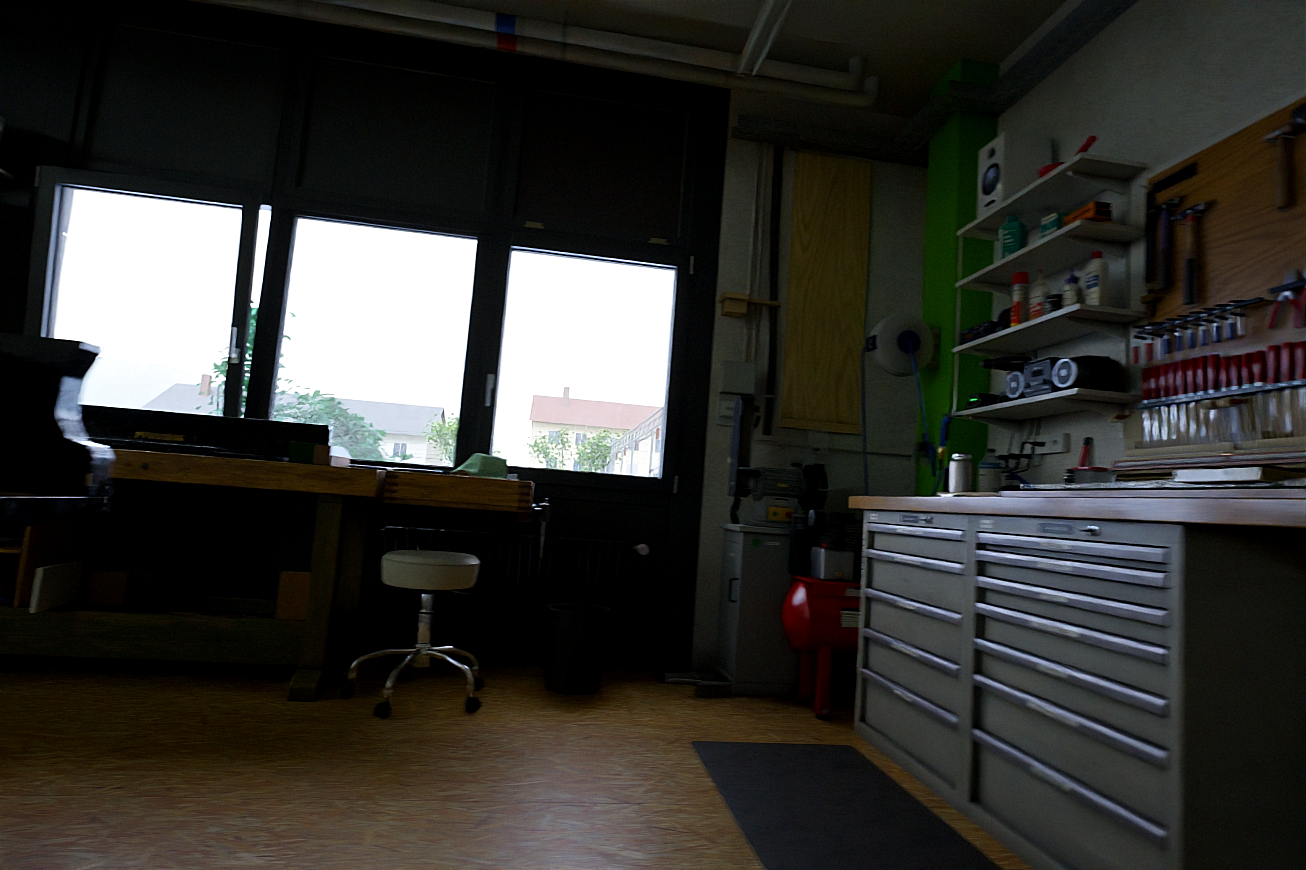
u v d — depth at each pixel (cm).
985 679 198.5
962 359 331.2
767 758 235.9
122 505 324.2
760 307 376.4
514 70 367.1
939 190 354.2
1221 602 141.4
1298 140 198.3
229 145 346.5
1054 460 285.4
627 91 376.6
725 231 377.1
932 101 342.5
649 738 248.5
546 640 332.8
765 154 382.4
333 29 354.8
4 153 327.1
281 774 195.5
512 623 330.3
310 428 312.3
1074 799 165.7
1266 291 203.4
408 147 359.6
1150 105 253.4
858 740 264.0
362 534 317.2
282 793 183.8
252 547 331.0
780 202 383.2
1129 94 263.5
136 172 336.4
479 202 362.7
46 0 335.6
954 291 333.6
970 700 204.0
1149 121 253.2
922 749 230.5
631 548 341.9
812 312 378.5
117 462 260.7
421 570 261.0
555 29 326.9
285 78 350.6
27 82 331.2
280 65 350.8
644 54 336.0
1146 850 145.7
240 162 346.6
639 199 375.7
